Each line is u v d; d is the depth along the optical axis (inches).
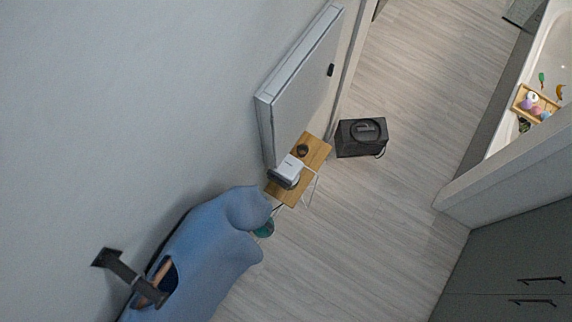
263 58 31.09
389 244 93.87
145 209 26.74
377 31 114.41
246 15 24.23
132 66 17.08
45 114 13.82
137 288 23.96
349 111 105.45
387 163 100.69
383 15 116.49
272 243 93.72
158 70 19.12
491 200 76.41
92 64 14.71
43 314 21.07
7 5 9.99
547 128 52.78
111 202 21.96
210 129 29.51
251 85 32.11
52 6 11.49
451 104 106.66
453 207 90.20
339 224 95.39
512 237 69.51
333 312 88.61
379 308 88.95
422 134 103.51
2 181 13.44
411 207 96.93
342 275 91.40
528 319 50.16
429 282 90.92
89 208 20.13
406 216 96.17
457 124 104.65
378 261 92.52
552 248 54.53
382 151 101.77
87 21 13.22
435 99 107.09
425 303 89.31
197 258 30.14
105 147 18.59
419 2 118.58
